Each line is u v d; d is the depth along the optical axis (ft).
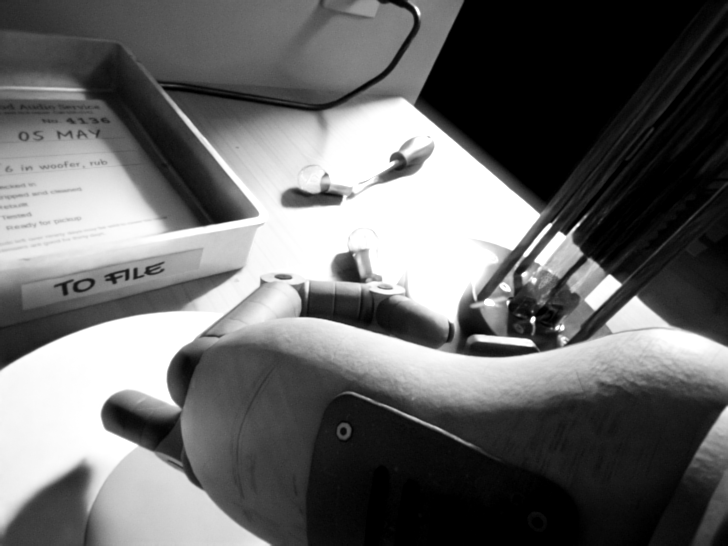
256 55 1.511
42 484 0.523
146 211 0.910
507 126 6.103
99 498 0.532
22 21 1.089
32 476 0.524
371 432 0.251
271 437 0.282
